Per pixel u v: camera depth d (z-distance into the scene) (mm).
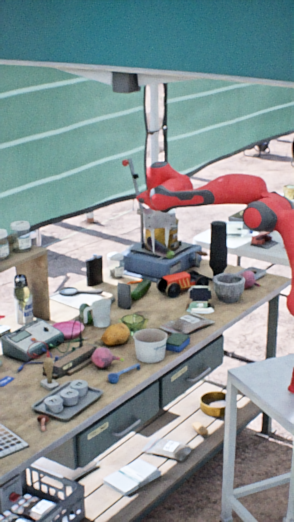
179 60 1254
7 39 1431
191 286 3532
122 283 3359
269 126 5037
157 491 3180
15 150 3249
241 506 3086
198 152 4421
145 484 3222
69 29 1354
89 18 1325
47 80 3331
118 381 2805
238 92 4623
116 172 3877
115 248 6453
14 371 2874
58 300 3449
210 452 3453
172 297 3476
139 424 2896
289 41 1137
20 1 1391
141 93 3911
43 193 3454
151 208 3100
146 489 3193
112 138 3779
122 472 3265
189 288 3575
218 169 8775
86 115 3592
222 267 3593
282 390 2818
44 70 3308
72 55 1368
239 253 4234
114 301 3449
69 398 2632
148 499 3131
